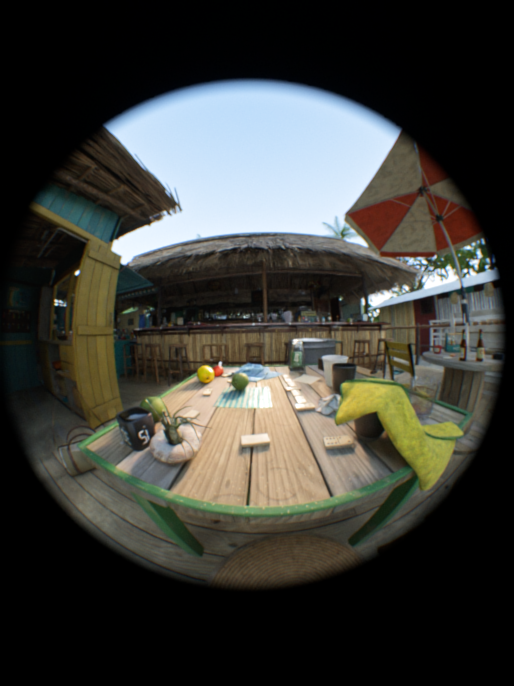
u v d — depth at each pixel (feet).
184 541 0.477
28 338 2.568
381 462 0.388
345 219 3.397
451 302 5.434
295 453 0.639
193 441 0.630
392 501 0.424
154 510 0.464
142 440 0.583
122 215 3.751
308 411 1.105
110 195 2.305
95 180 1.381
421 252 3.461
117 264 3.947
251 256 6.808
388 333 17.158
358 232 3.814
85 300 2.846
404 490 0.389
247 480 0.477
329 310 16.552
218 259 6.738
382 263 5.995
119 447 0.517
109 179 1.704
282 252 6.501
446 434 0.240
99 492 0.888
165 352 10.165
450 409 0.402
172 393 1.513
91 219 2.282
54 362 3.196
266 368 2.380
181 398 1.402
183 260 6.755
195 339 10.066
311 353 5.115
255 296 16.871
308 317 14.415
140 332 10.306
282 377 2.193
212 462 0.586
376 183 1.696
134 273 5.466
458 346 1.724
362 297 14.169
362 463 0.437
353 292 13.757
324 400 1.187
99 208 2.389
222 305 17.409
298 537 0.418
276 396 1.493
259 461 0.603
